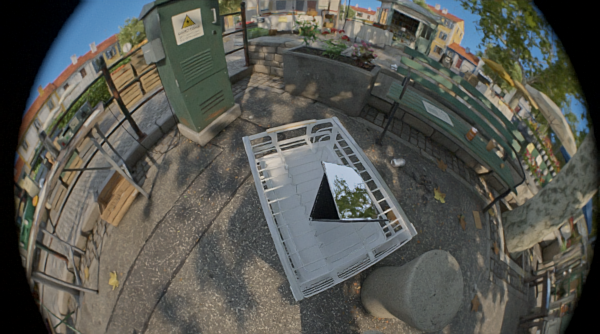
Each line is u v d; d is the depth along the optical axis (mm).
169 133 1298
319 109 1542
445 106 1178
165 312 578
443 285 401
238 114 1396
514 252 781
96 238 649
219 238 865
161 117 1259
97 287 443
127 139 1101
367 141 1355
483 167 1267
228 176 1079
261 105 1529
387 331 649
